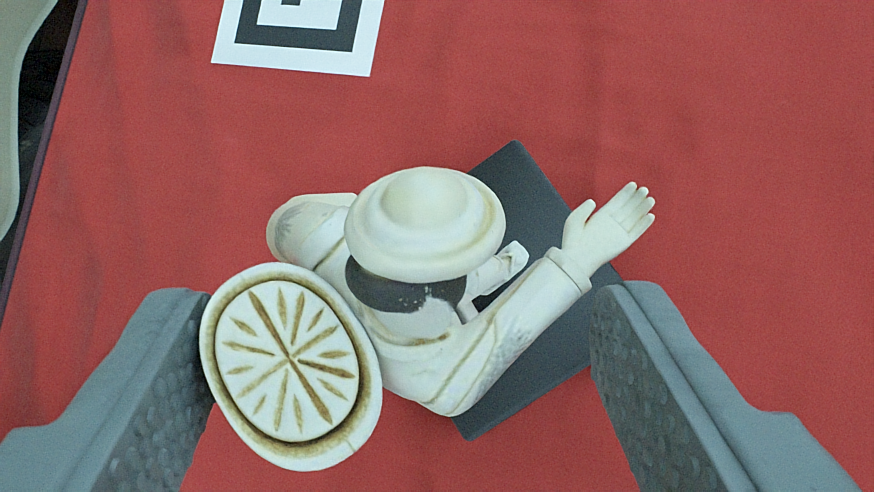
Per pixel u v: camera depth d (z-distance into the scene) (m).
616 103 0.242
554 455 0.233
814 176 0.222
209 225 0.281
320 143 0.272
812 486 0.074
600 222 0.132
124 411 0.088
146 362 0.098
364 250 0.101
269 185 0.276
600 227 0.131
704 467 0.081
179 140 0.291
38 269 0.302
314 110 0.275
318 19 0.279
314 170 0.271
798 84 0.226
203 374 0.119
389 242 0.100
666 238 0.232
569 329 0.223
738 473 0.077
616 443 0.228
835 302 0.215
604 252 0.130
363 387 0.113
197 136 0.288
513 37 0.256
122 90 0.302
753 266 0.223
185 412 0.109
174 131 0.292
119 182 0.296
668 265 0.230
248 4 0.290
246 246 0.275
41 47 1.379
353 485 0.250
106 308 0.290
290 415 0.108
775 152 0.226
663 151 0.236
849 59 0.223
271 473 0.260
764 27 0.232
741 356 0.221
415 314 0.109
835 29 0.225
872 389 0.209
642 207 0.132
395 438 0.248
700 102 0.234
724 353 0.222
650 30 0.242
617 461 0.227
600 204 0.239
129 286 0.288
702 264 0.228
